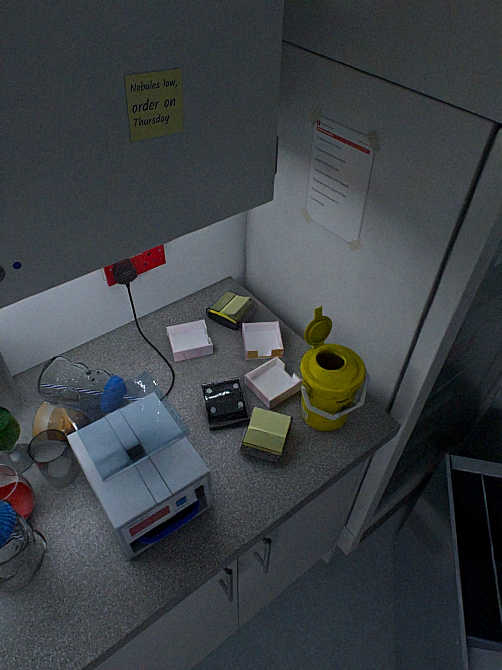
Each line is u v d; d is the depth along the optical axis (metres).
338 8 0.759
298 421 1.027
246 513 0.886
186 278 1.262
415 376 0.989
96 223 0.636
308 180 0.990
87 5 0.484
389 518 1.770
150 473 0.791
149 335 1.195
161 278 1.207
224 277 1.352
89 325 1.154
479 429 1.787
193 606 1.013
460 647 0.997
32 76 0.492
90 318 1.143
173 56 0.568
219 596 1.090
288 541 1.178
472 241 0.748
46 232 0.600
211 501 0.872
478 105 0.651
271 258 1.233
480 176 0.703
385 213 0.864
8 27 0.456
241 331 1.209
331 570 1.676
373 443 0.992
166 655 1.108
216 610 1.145
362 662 1.491
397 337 0.981
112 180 0.614
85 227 0.629
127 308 1.197
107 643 0.741
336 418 0.937
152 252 1.096
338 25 0.773
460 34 0.630
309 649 1.513
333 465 0.956
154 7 0.524
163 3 0.527
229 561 0.850
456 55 0.646
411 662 1.310
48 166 0.554
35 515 0.878
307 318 1.220
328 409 0.944
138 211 0.665
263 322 1.187
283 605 1.598
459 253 0.776
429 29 0.660
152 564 0.822
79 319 1.125
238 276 1.387
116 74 0.541
